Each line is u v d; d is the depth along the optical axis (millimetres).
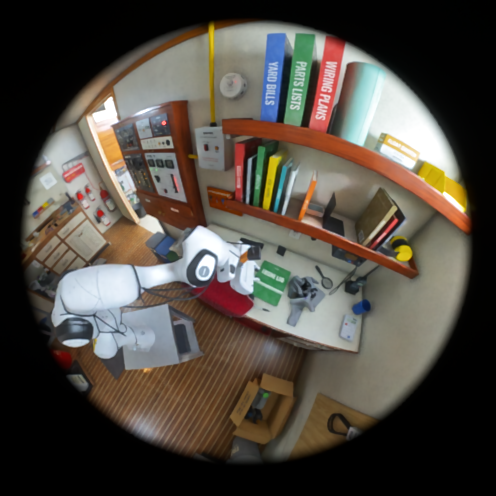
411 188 228
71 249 1171
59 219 969
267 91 255
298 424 489
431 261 316
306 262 929
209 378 942
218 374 976
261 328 1294
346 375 502
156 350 603
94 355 805
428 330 222
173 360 584
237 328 1288
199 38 223
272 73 211
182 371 953
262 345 1182
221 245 423
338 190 552
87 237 1398
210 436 543
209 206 1022
